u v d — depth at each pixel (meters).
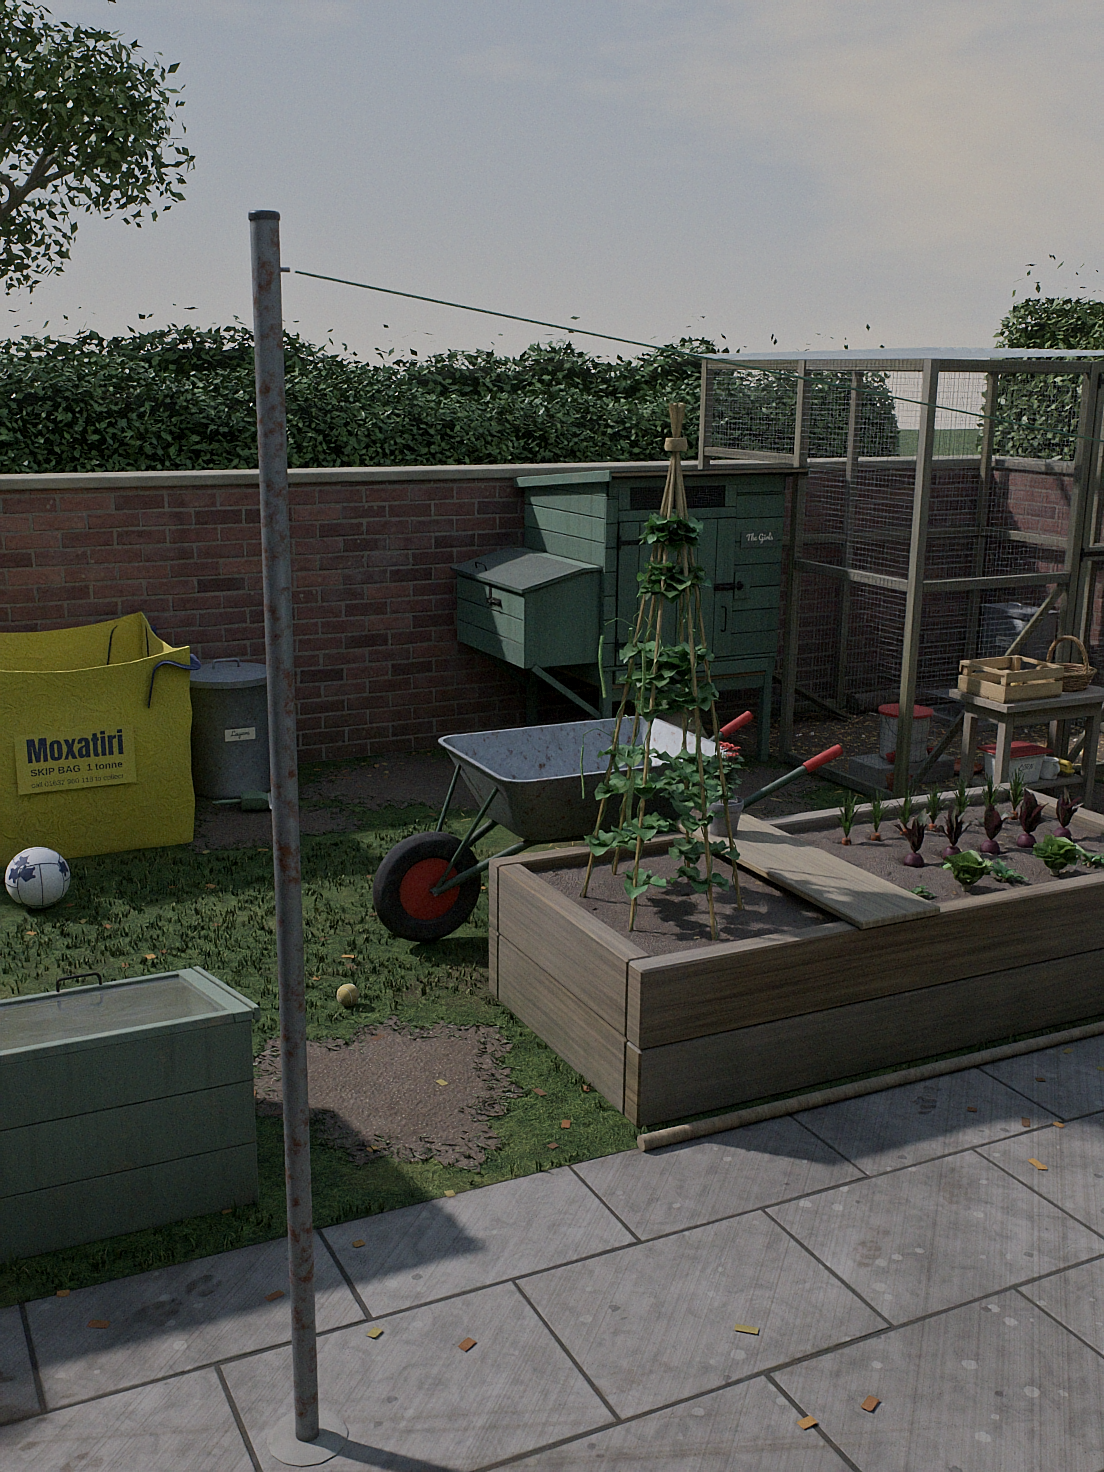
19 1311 2.836
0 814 5.272
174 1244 3.056
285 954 2.265
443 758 6.910
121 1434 2.509
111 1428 2.523
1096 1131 3.552
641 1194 3.260
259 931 4.763
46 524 6.059
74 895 5.070
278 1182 3.293
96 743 5.326
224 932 4.751
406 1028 4.068
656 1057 3.510
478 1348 2.741
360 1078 3.777
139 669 5.390
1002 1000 4.000
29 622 6.121
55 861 4.888
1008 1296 2.910
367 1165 3.367
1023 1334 2.795
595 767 5.081
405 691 6.954
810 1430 2.536
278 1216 3.161
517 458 7.825
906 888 4.107
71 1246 3.039
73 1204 3.020
